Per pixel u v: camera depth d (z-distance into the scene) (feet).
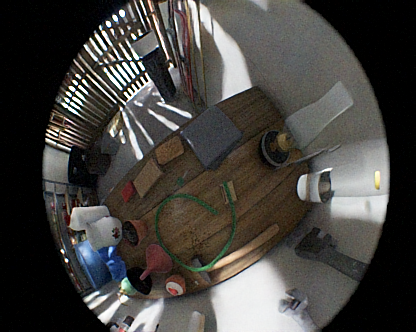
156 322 0.451
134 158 4.058
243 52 1.028
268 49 0.702
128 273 0.792
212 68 2.015
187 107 4.250
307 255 0.480
